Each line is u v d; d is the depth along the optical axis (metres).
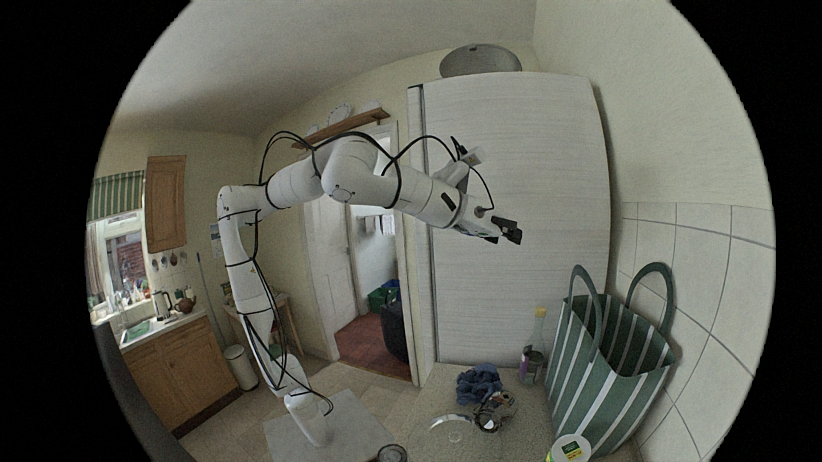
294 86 1.130
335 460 0.378
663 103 0.161
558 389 0.381
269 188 0.278
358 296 2.992
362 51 0.954
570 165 0.474
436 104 0.548
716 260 0.106
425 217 0.330
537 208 0.530
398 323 1.817
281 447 0.365
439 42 0.945
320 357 1.949
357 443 0.456
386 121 1.253
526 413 0.417
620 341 0.361
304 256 1.694
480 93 0.503
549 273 0.552
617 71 0.264
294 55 0.781
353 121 1.214
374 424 0.541
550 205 0.516
